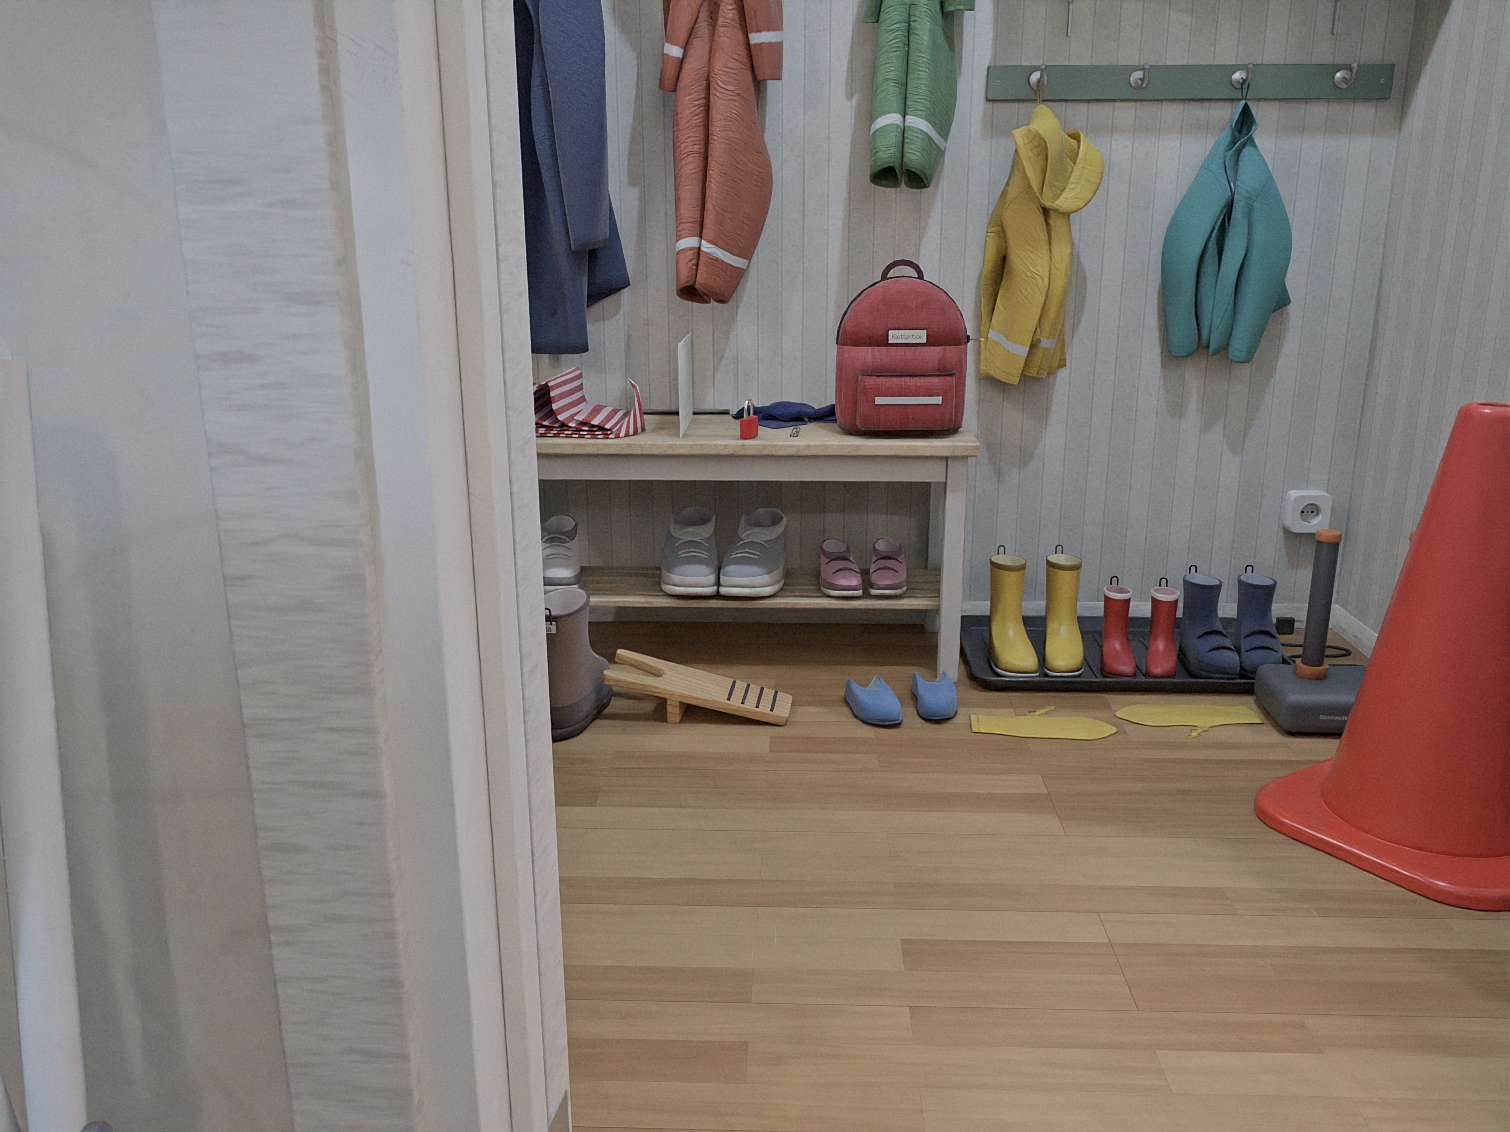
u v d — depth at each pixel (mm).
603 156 2247
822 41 2320
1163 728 2094
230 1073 585
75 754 542
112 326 489
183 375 493
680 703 2119
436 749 533
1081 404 2490
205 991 573
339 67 457
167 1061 585
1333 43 2290
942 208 2395
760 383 2501
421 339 485
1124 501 2542
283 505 494
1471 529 1584
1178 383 2472
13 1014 580
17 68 463
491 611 568
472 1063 577
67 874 436
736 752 2003
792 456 2198
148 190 474
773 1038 1310
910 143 2209
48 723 423
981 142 2359
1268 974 1419
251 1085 587
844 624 2623
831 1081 1245
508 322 648
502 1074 628
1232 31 2290
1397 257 2333
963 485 2193
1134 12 2287
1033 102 2336
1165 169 2361
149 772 543
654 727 2100
